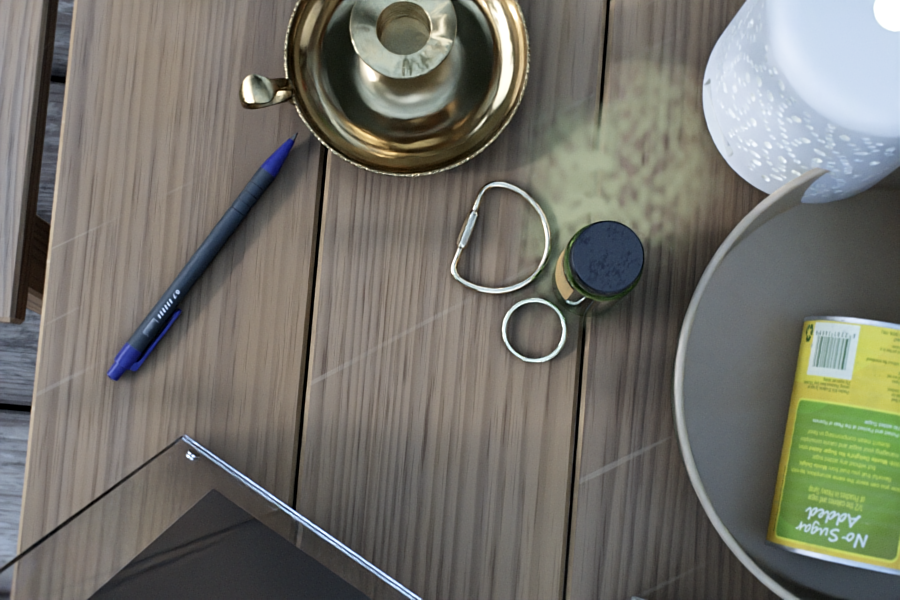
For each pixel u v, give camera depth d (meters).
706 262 0.722
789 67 0.590
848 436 0.641
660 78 0.730
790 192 0.668
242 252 0.727
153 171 0.731
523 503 0.714
